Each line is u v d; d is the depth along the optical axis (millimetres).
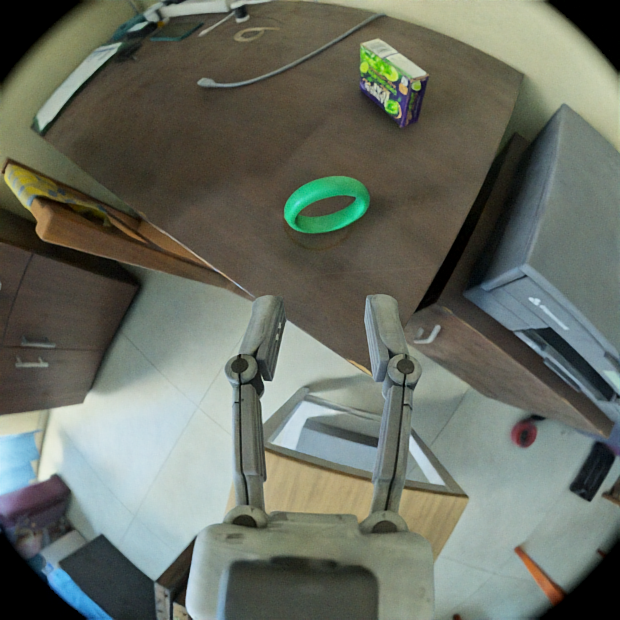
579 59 173
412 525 326
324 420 803
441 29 303
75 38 366
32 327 605
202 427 992
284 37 314
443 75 270
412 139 259
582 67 180
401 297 238
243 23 340
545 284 196
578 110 256
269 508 355
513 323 306
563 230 197
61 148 354
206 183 280
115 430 1037
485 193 414
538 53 223
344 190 185
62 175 686
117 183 303
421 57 279
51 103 403
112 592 644
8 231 458
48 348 705
